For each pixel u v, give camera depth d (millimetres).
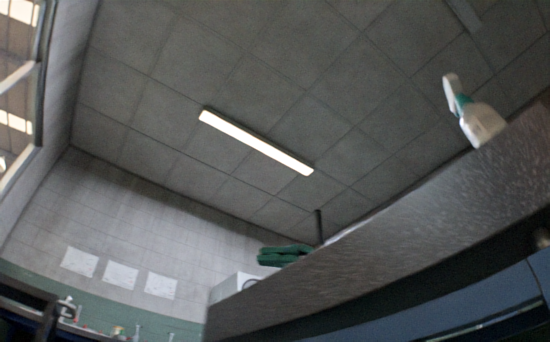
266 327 555
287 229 3742
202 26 1773
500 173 296
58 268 1881
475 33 1744
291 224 3650
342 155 2734
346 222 3637
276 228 3721
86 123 2356
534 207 245
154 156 2713
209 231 3133
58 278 1839
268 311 574
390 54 1940
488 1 1544
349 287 427
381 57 1960
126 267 2294
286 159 2670
